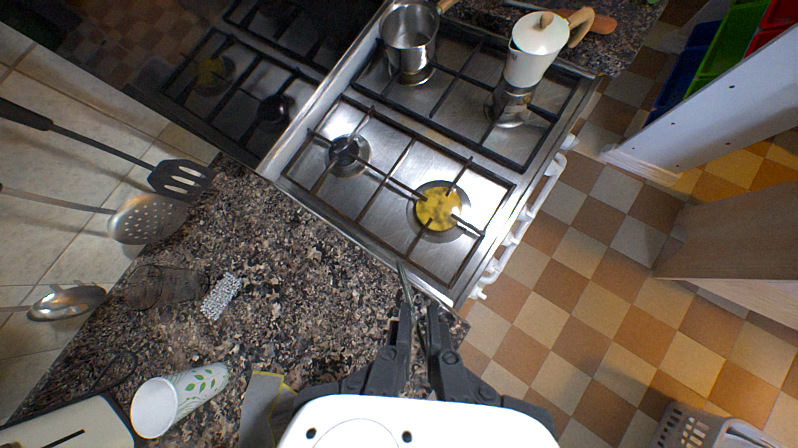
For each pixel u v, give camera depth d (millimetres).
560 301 1201
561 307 1195
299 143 592
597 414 1084
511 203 504
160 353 492
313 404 96
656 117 1205
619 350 1123
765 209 861
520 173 515
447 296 483
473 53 555
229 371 464
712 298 1114
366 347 438
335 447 79
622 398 1084
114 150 338
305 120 569
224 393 457
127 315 522
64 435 388
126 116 372
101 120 352
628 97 1370
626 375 1099
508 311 1225
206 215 548
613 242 1223
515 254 1278
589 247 1234
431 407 93
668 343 1102
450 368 118
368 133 590
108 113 355
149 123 399
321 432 85
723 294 976
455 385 110
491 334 1214
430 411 91
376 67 628
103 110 349
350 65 595
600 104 1385
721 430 834
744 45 1051
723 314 1095
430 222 486
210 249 527
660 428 1027
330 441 81
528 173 513
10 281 362
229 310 491
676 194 1228
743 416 1011
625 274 1185
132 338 509
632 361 1107
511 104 488
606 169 1304
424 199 498
